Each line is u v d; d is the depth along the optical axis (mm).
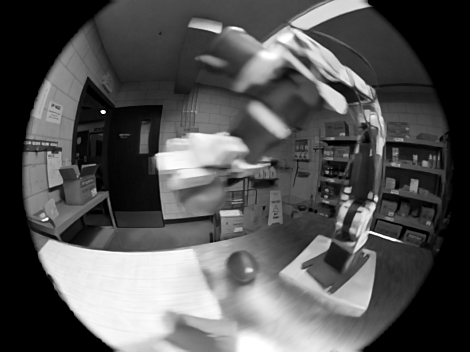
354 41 479
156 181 1837
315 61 98
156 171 1822
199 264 296
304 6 332
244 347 74
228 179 257
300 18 478
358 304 88
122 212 1587
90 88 592
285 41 83
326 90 104
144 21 394
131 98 1505
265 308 164
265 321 131
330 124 1932
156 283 194
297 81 99
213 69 104
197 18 550
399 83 502
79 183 451
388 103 995
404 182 928
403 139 738
